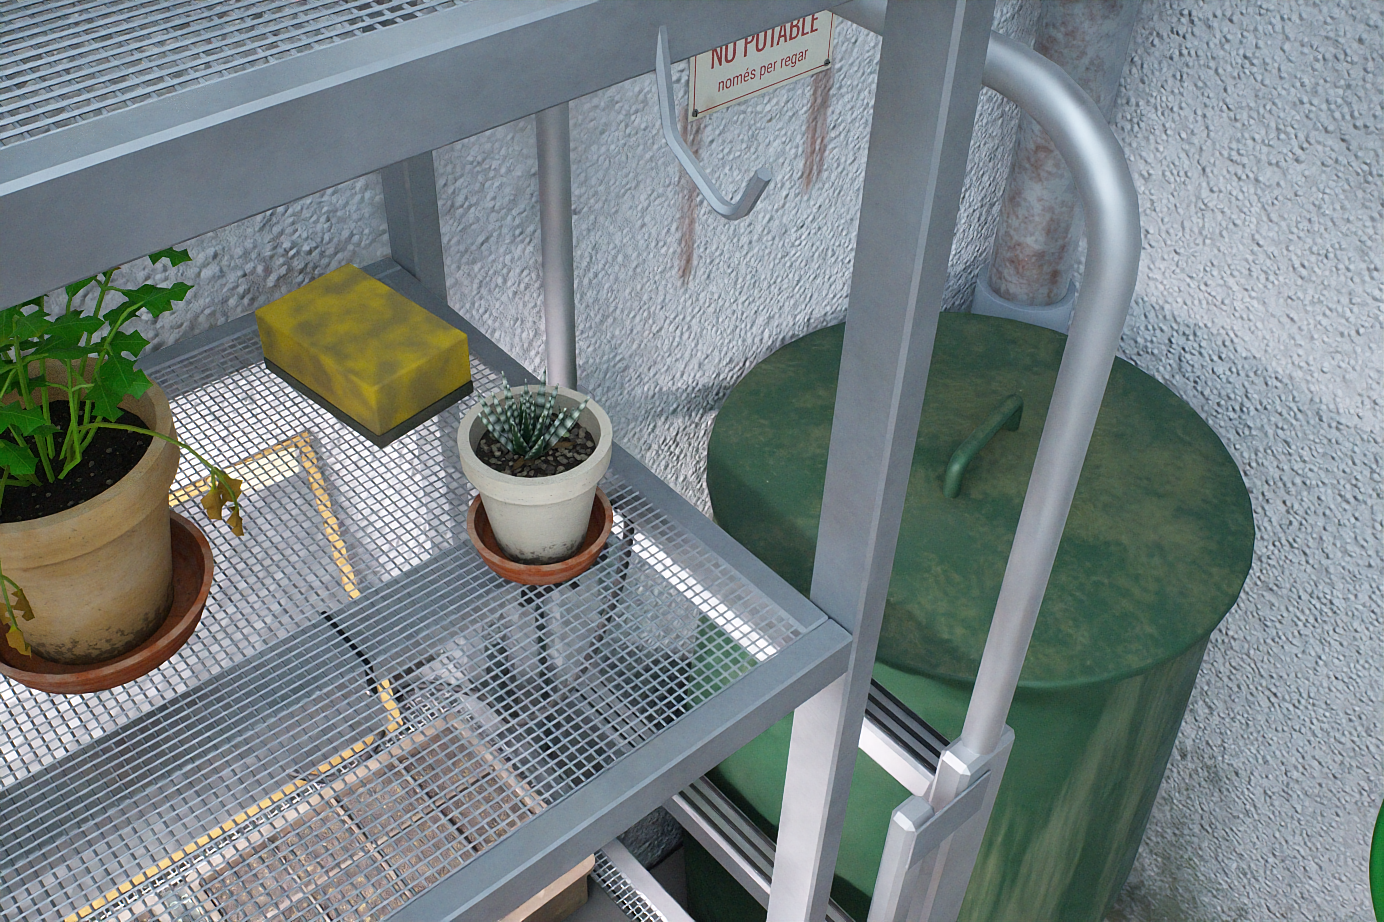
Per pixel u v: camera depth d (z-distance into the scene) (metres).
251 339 0.787
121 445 0.572
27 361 0.495
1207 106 1.198
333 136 0.297
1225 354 1.296
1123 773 1.057
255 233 0.808
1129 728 1.016
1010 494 1.051
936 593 0.981
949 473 1.033
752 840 1.099
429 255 0.823
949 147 0.464
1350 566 1.288
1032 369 1.181
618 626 1.316
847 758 0.701
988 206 1.365
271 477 0.692
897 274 0.501
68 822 0.557
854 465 0.571
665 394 1.169
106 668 0.572
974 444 1.037
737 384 1.160
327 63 0.295
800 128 1.100
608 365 1.095
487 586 0.641
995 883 1.095
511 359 0.769
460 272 0.935
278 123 0.286
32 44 0.301
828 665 0.623
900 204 0.485
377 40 0.304
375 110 0.301
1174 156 1.247
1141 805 1.137
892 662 0.942
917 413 0.551
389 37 0.305
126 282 0.766
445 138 0.318
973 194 1.336
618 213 1.011
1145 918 1.757
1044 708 0.963
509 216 0.939
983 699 0.751
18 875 0.520
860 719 0.684
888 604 0.974
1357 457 1.232
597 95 0.933
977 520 1.030
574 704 1.191
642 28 0.341
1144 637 0.960
